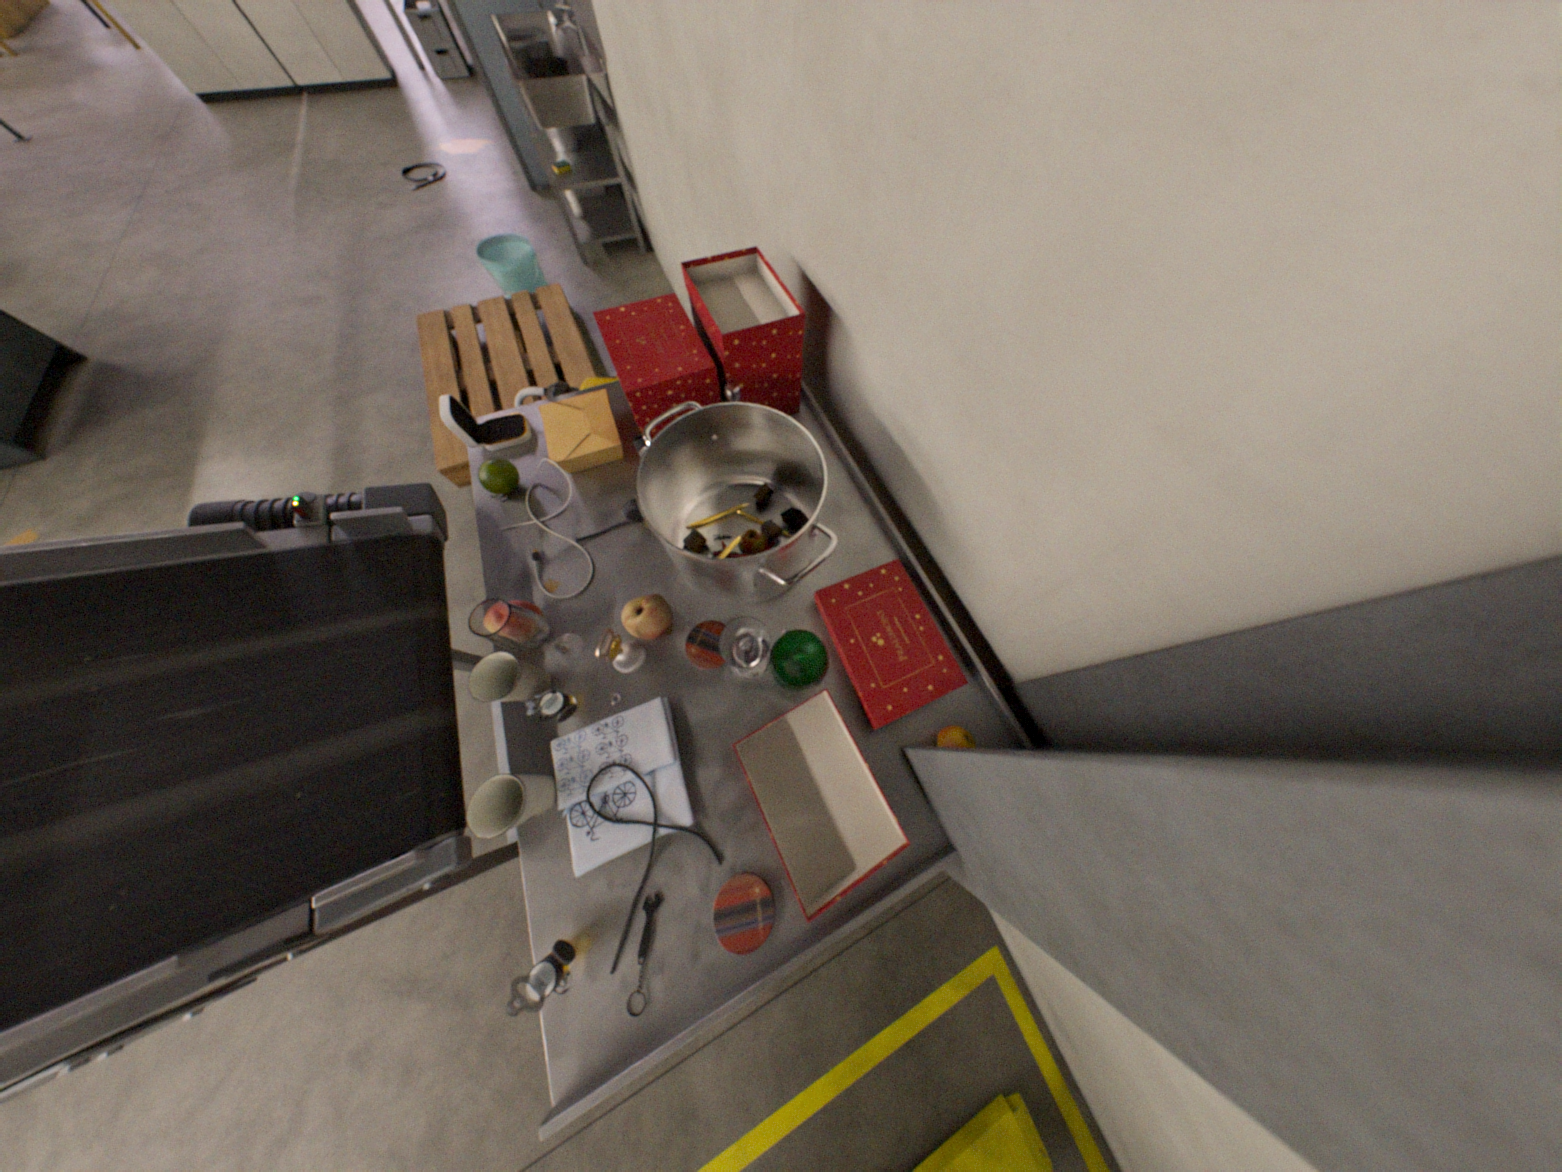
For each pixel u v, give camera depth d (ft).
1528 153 0.630
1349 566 0.968
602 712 2.225
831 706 2.262
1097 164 1.136
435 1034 3.745
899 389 2.403
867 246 2.197
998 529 2.050
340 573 2.125
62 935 1.318
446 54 12.824
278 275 8.416
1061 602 1.840
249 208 9.426
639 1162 3.473
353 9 11.480
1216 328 1.032
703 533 2.739
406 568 2.249
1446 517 0.818
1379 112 0.730
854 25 1.741
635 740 2.130
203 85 11.298
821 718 2.262
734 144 3.287
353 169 10.428
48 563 1.704
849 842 2.013
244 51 11.151
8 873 1.341
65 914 1.339
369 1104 3.539
